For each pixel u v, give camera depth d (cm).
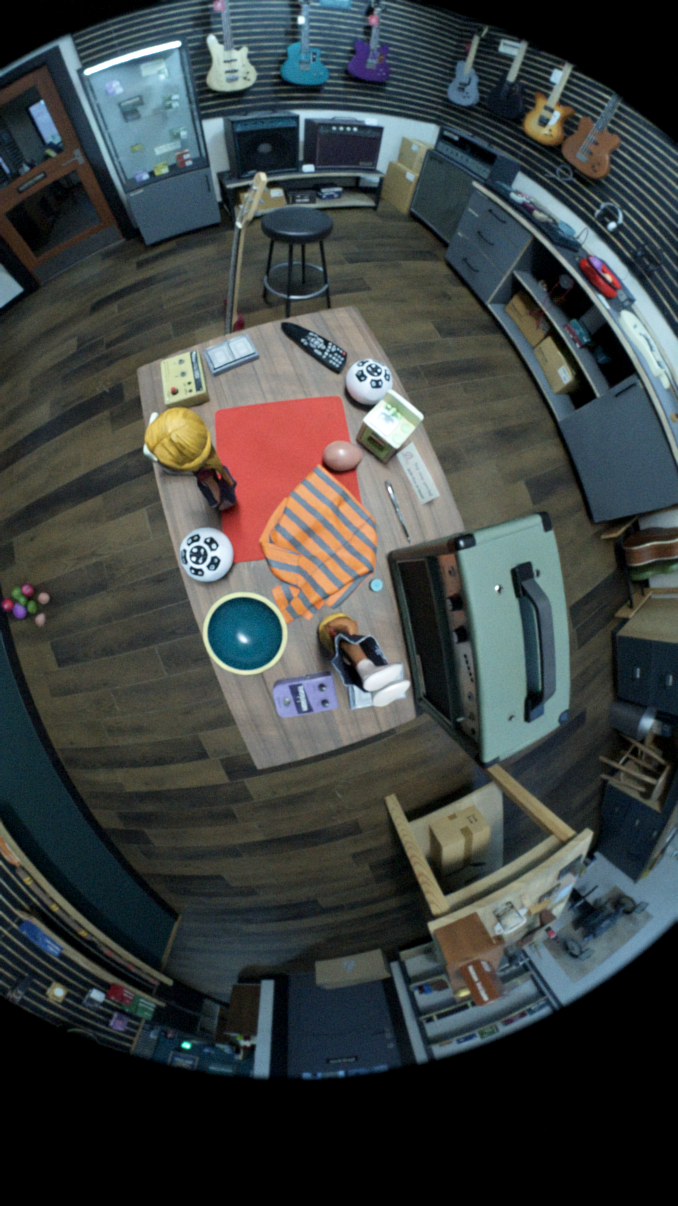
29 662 130.0
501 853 92.1
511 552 32.3
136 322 154.7
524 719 29.6
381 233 166.4
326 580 57.6
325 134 94.4
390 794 121.9
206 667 131.3
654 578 119.1
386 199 174.3
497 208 87.5
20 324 160.5
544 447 144.0
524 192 85.0
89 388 149.0
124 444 144.1
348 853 116.2
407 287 157.5
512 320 146.0
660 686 78.6
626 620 126.0
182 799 121.6
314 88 58.0
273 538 59.1
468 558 32.3
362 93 60.8
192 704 129.0
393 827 118.5
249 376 66.2
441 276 160.2
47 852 68.8
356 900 108.5
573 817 109.5
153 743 126.0
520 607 31.5
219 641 55.9
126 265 163.9
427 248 164.9
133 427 145.2
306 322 68.2
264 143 97.4
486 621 31.4
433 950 73.6
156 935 71.8
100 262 166.3
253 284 157.1
